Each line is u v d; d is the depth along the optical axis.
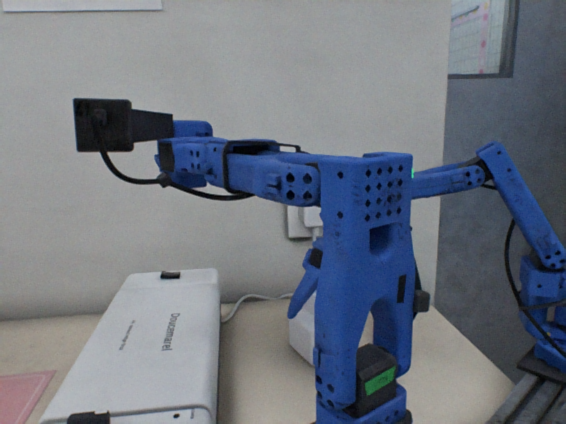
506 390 0.483
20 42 0.599
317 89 0.665
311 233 0.705
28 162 0.635
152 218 0.677
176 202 0.676
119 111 0.343
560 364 0.452
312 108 0.670
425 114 0.696
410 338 0.263
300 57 0.651
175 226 0.684
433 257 0.755
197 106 0.648
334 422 0.250
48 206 0.653
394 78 0.676
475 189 1.336
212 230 0.693
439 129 0.704
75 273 0.681
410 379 0.506
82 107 0.336
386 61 0.669
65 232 0.664
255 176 0.271
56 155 0.638
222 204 0.686
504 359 1.491
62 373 0.536
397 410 0.263
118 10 0.605
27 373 0.536
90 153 0.643
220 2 0.620
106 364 0.396
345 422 0.245
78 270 0.680
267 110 0.662
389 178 0.226
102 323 0.474
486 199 1.348
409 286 0.253
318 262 0.525
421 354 0.557
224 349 0.581
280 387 0.498
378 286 0.236
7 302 0.677
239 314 0.680
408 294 0.254
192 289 0.559
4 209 0.645
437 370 0.522
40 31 0.599
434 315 0.660
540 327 0.452
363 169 0.214
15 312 0.682
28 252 0.664
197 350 0.416
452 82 1.251
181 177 0.414
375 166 0.219
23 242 0.660
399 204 0.235
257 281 0.723
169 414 0.328
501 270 1.412
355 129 0.687
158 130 0.379
